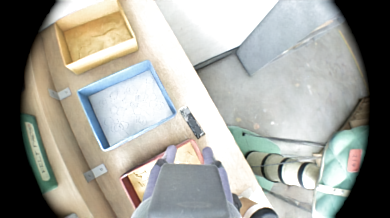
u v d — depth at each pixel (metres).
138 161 0.308
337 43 1.900
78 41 0.316
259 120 1.392
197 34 0.804
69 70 0.309
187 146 0.326
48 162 0.205
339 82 1.745
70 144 0.259
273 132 1.401
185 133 0.337
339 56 1.849
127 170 0.300
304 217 1.319
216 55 1.308
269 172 0.835
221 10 0.696
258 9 0.866
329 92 1.664
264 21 1.020
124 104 0.314
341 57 1.859
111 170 0.294
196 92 0.360
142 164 0.281
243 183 0.344
